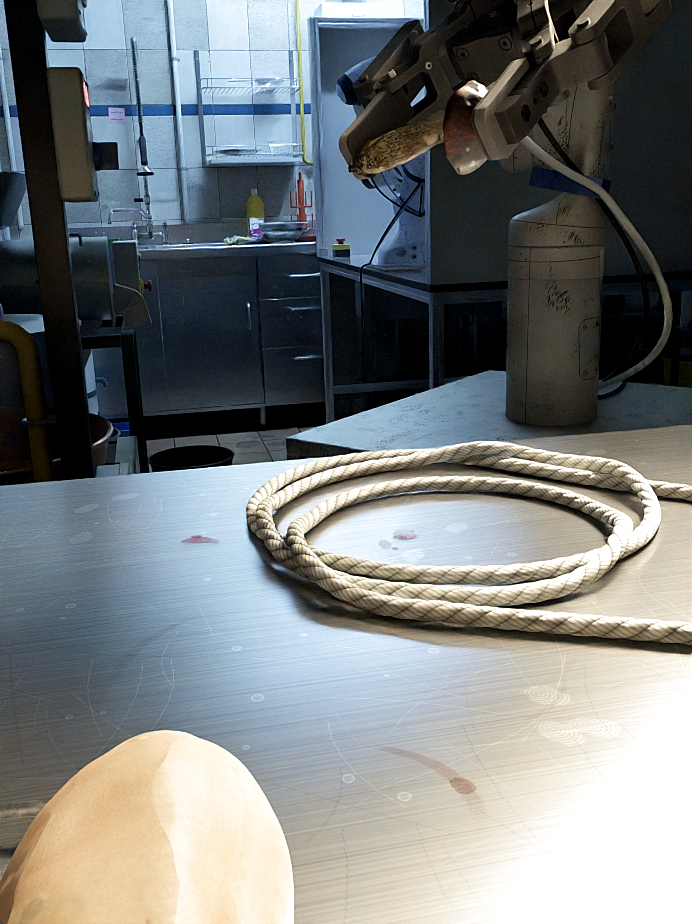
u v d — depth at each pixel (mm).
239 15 4470
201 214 4675
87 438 1200
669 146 2555
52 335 1156
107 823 167
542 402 888
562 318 862
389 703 303
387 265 3100
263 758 275
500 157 353
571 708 296
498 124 348
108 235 4589
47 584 409
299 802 254
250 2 4466
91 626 366
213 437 4323
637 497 502
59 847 163
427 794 255
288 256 4219
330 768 269
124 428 4247
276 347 4785
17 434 1804
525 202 2508
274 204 4743
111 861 155
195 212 4666
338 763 271
